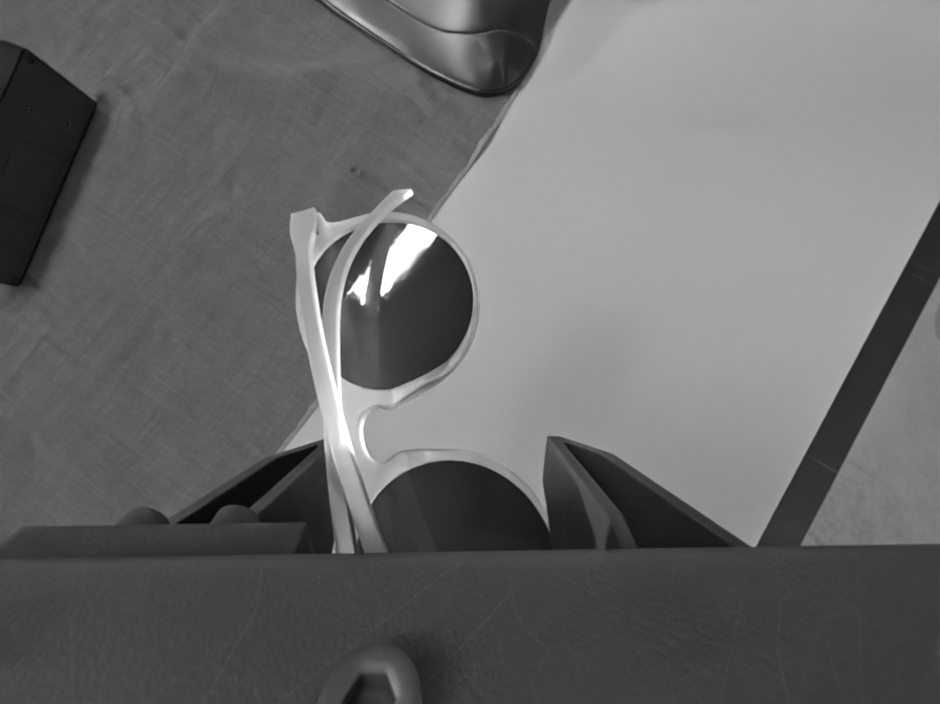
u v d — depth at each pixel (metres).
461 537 0.098
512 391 0.333
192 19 0.380
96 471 0.325
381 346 0.115
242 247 0.352
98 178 0.362
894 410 1.033
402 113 0.359
